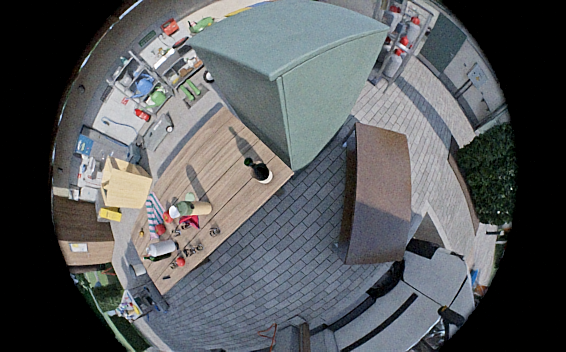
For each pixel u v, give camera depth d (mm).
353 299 1107
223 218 712
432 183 1261
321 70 305
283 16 296
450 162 1236
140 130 2059
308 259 1295
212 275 1333
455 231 994
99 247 1013
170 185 794
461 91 1128
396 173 957
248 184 737
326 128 842
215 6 1159
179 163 819
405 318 478
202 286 1302
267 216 1433
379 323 674
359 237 896
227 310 1202
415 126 1454
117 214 1581
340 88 492
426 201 1232
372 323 744
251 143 785
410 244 1335
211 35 314
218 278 1320
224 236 691
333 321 1051
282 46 237
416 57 1824
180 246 699
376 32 268
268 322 1130
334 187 1424
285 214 1420
